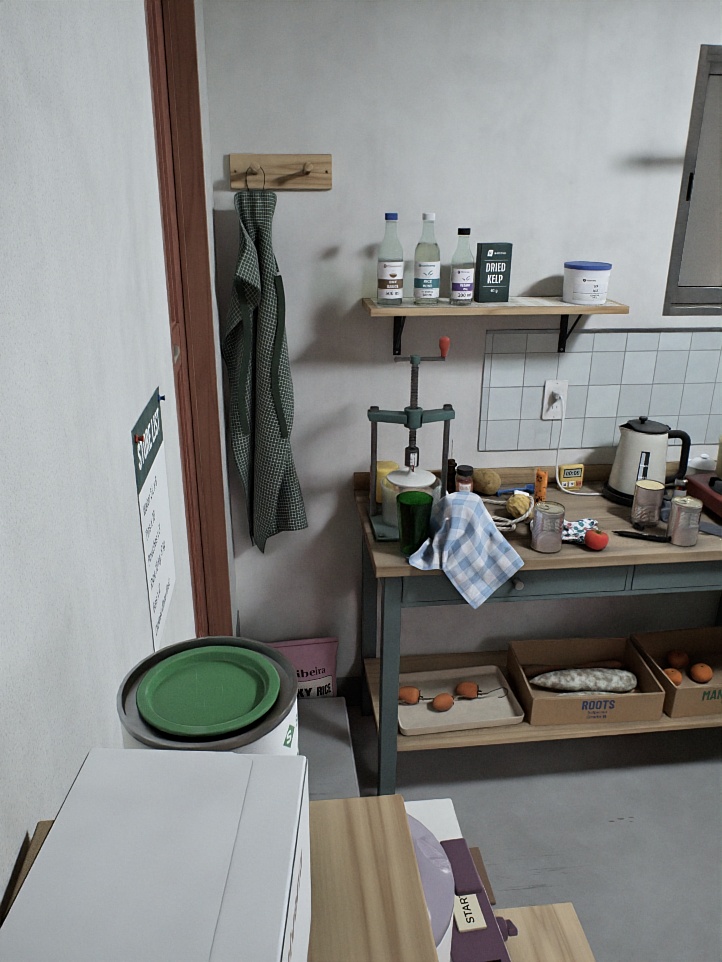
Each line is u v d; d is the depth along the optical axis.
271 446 2.041
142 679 0.317
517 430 2.256
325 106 1.886
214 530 1.974
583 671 2.254
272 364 1.968
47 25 0.490
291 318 2.069
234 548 2.302
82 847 0.205
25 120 0.440
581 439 2.290
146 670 0.329
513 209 2.027
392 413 1.930
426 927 0.347
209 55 1.817
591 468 2.314
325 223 1.988
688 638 2.414
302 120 1.892
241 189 1.935
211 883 0.195
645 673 2.236
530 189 2.013
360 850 0.387
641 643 2.393
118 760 0.237
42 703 0.437
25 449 0.424
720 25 1.915
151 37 1.450
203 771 0.233
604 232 2.076
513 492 2.241
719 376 2.264
